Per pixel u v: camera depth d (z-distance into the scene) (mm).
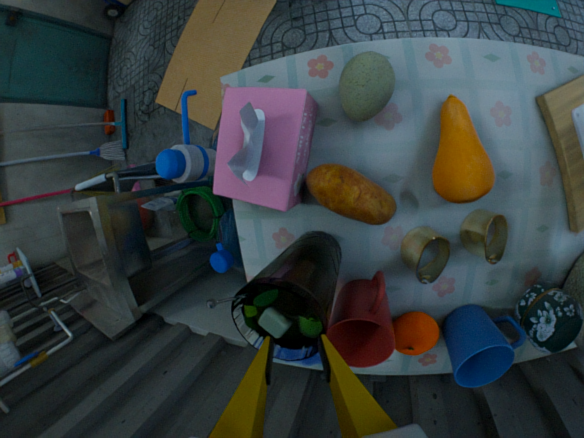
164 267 936
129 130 1421
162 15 1123
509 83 173
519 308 202
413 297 266
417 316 244
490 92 185
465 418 207
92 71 1249
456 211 229
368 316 198
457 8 672
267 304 163
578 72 126
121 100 1330
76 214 618
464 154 166
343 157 256
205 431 230
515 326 184
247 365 388
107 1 1031
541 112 166
